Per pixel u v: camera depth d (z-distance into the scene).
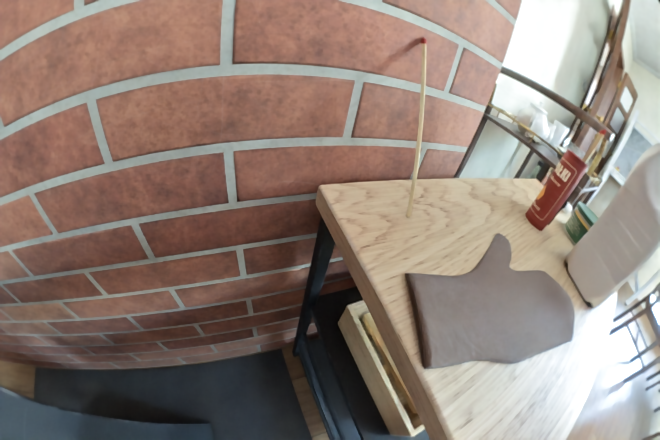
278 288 0.431
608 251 0.153
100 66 0.109
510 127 0.602
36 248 0.176
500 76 0.605
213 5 0.116
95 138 0.147
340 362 0.370
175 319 0.403
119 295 0.303
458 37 0.183
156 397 0.509
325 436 0.532
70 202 0.171
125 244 0.242
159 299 0.342
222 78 0.164
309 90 0.198
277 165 0.248
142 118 0.158
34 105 0.090
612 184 1.461
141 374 0.544
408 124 0.259
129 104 0.144
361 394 0.333
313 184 0.283
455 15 0.160
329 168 0.273
